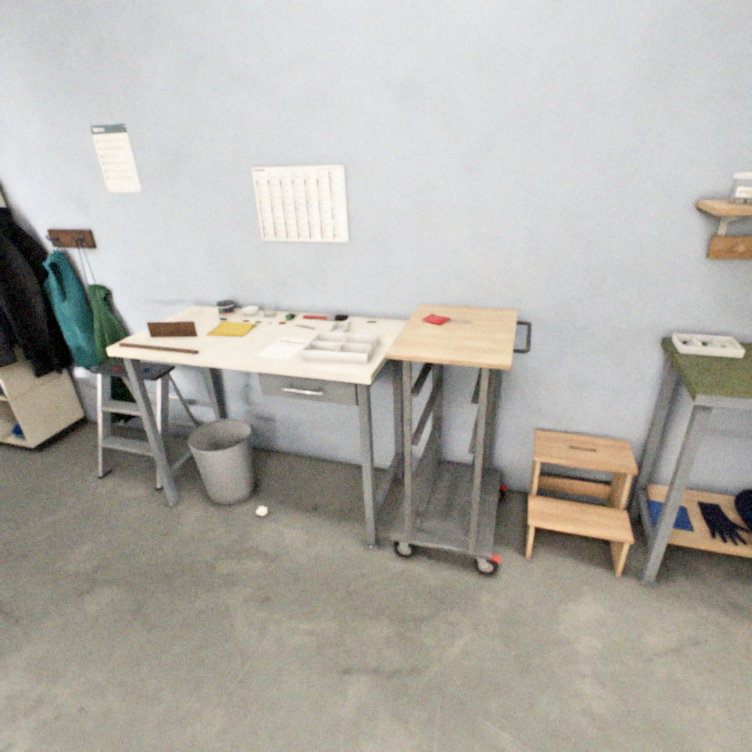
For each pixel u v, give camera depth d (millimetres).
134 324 2718
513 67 1644
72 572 2072
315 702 1550
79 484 2623
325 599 1899
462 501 2163
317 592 1930
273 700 1561
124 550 2175
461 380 2250
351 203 2028
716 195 1635
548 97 1653
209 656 1705
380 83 1789
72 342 2779
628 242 1780
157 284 2538
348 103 1854
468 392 2268
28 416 2831
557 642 1701
